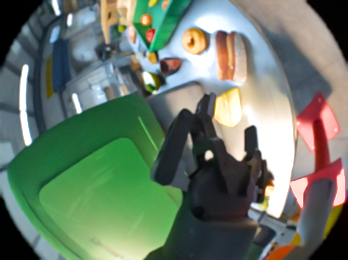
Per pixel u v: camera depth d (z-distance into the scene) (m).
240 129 0.343
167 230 0.197
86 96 2.150
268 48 0.128
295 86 0.441
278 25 0.244
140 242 0.145
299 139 0.558
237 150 0.402
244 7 0.342
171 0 0.145
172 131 0.071
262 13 0.270
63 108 1.693
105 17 0.599
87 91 2.155
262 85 0.200
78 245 0.058
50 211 0.054
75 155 0.129
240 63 0.193
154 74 0.608
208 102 0.104
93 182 0.138
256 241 0.573
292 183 0.262
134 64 2.198
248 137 0.125
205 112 0.096
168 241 0.052
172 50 0.408
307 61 0.216
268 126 0.236
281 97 0.166
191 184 0.066
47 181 0.075
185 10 0.204
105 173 0.157
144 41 0.395
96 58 4.102
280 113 0.186
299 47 0.214
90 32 2.228
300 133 0.529
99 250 0.081
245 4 0.306
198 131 0.097
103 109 0.181
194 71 0.386
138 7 0.260
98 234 0.101
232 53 0.190
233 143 0.407
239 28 0.150
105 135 0.175
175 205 0.234
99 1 1.241
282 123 0.190
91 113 0.163
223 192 0.065
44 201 0.053
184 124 0.077
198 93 0.392
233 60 0.200
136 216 0.167
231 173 0.067
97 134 0.165
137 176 0.197
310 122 0.396
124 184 0.175
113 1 0.411
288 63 0.398
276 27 0.274
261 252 0.384
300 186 0.213
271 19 0.252
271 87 0.179
